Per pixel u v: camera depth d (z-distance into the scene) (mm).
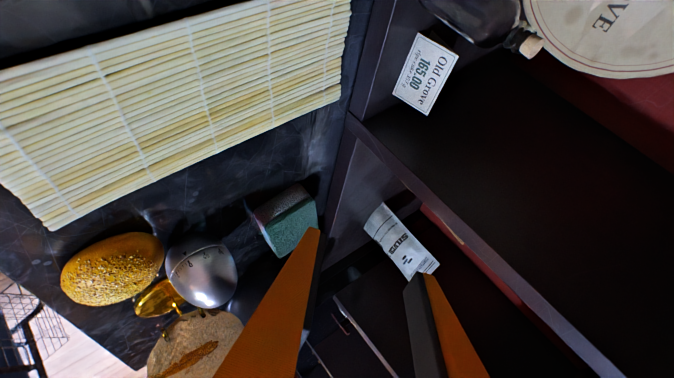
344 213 536
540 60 481
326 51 293
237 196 375
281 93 297
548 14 321
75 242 281
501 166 379
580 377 627
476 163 374
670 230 368
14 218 235
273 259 551
